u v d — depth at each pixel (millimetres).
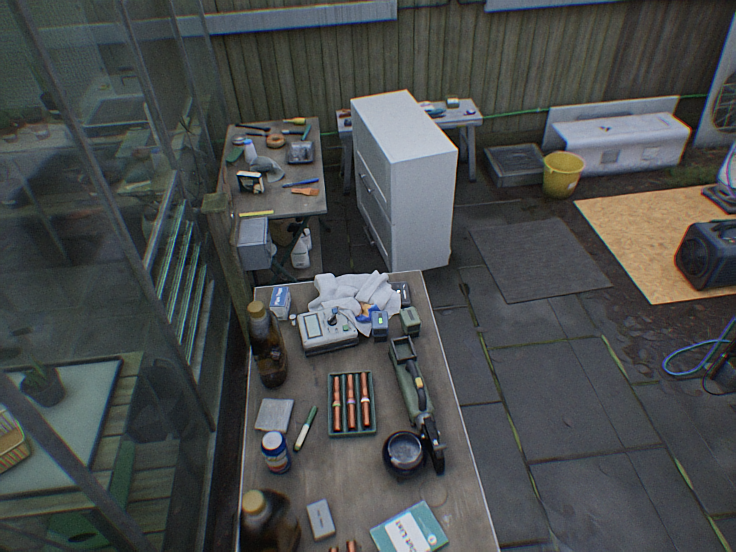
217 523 2018
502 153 3805
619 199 3445
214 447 2121
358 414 1418
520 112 3803
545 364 2502
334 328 1586
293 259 2609
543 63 3604
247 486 1300
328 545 1188
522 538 1925
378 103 2972
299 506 1257
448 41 3432
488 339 2632
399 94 3048
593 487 2053
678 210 3328
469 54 3497
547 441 2208
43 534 1665
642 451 2154
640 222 3255
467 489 1269
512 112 3805
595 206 3400
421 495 1263
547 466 2125
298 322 1620
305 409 1457
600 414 2290
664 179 3615
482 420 2294
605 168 3634
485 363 2522
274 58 3376
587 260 3021
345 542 1191
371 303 1691
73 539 1639
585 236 3198
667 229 3192
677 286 2830
